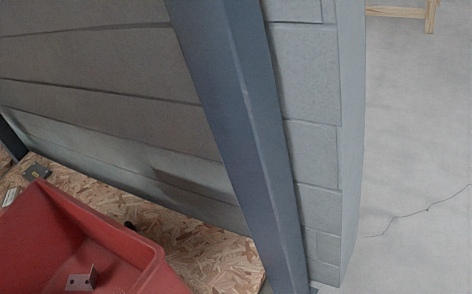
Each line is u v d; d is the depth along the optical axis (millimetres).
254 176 393
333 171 463
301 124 428
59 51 585
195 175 664
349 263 790
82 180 926
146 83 523
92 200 857
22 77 762
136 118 617
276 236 479
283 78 388
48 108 810
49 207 658
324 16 308
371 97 1222
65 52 577
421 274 719
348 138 454
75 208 566
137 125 634
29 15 546
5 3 557
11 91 876
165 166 700
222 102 326
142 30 439
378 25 1621
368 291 726
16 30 609
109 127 702
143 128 631
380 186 933
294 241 534
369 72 1339
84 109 703
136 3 408
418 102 1148
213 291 610
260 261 637
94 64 558
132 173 823
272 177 396
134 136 673
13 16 576
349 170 510
